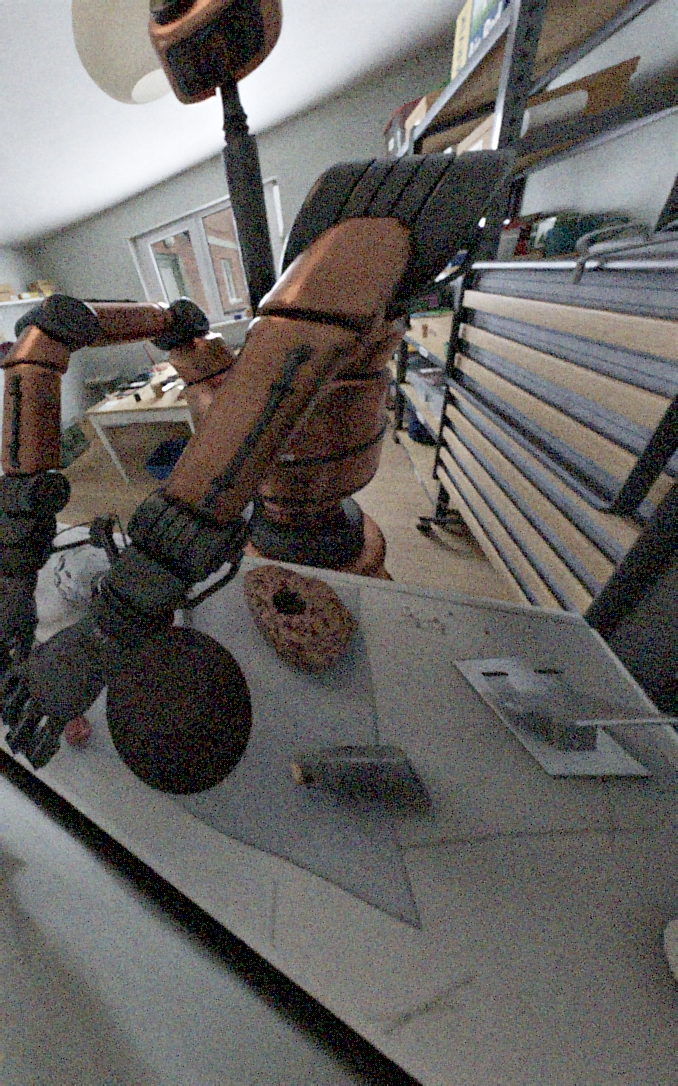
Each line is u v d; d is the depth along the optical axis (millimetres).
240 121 449
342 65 1383
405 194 163
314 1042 200
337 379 489
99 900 205
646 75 685
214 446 192
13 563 308
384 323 444
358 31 1198
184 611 478
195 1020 147
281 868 251
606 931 201
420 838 248
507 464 641
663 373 352
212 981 194
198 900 247
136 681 366
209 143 1779
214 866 260
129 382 2312
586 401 458
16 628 287
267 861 256
